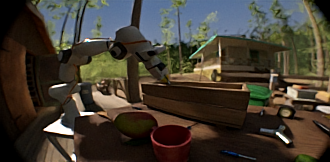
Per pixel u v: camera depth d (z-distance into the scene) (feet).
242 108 0.793
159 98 1.499
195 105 1.125
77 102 8.014
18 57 2.182
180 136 0.679
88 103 7.641
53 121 3.694
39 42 4.487
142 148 0.686
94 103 8.059
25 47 2.673
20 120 1.861
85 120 1.098
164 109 1.474
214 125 1.036
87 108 6.599
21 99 2.407
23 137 1.440
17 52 2.013
